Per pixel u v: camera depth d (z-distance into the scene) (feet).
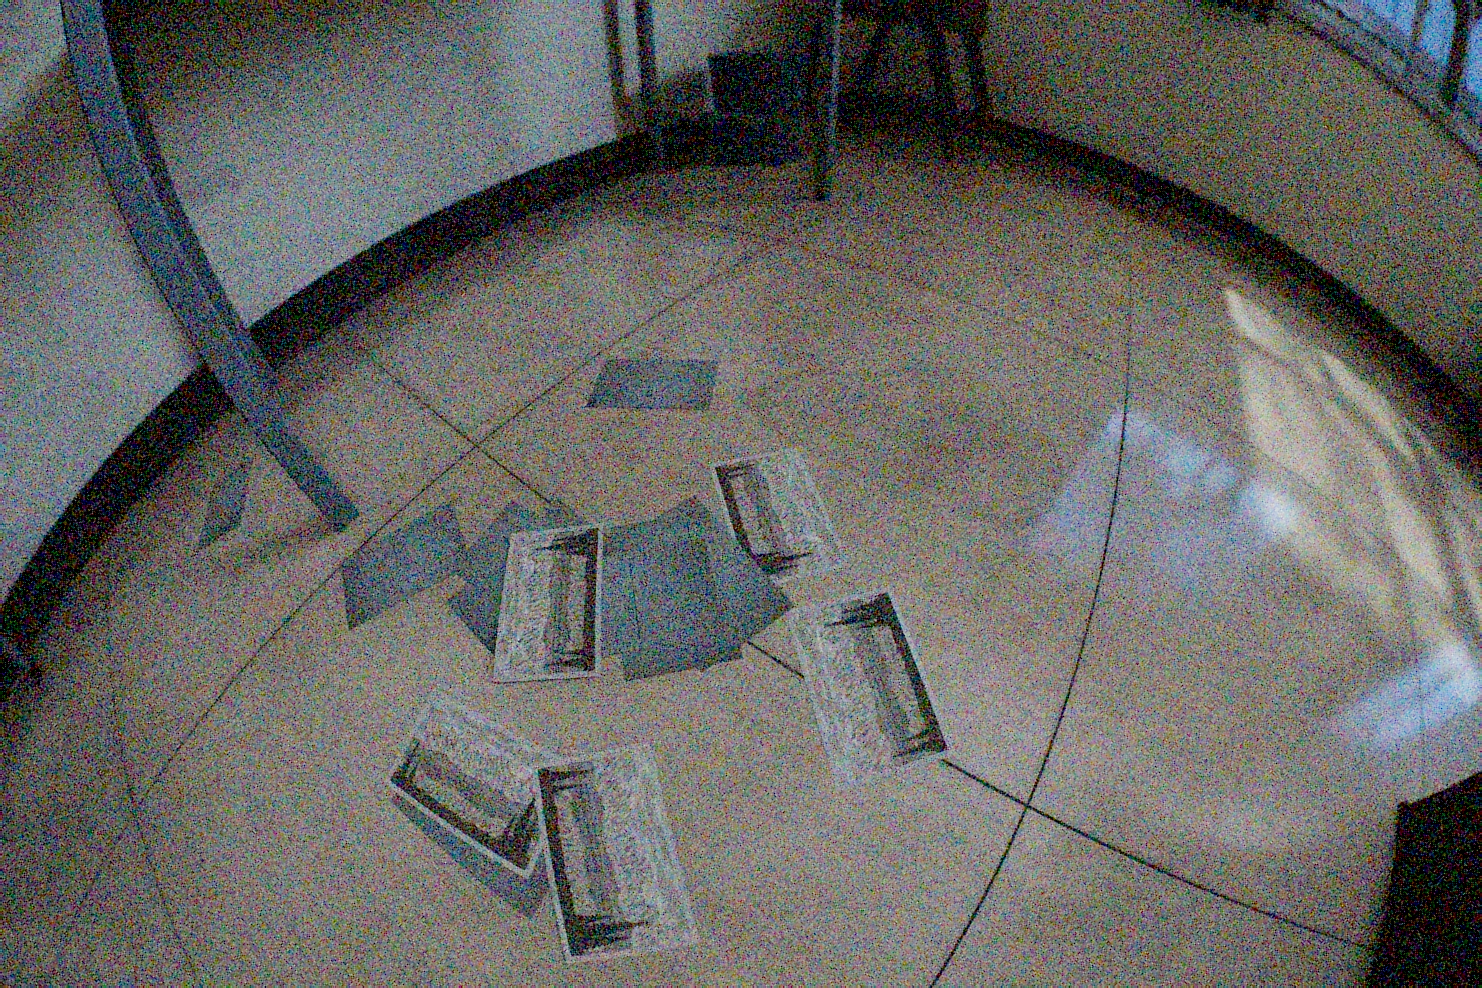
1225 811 0.775
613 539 1.372
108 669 0.919
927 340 1.980
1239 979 0.466
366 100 1.786
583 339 2.018
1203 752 0.890
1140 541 1.324
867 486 1.483
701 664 1.145
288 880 0.699
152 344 1.372
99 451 1.226
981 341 1.989
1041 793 0.907
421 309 2.340
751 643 1.181
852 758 0.998
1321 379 2.070
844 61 5.140
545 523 1.410
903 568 1.303
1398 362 2.665
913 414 1.685
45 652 0.841
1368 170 1.989
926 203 3.156
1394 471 1.515
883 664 1.135
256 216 1.624
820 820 0.917
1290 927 0.493
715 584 1.282
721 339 1.980
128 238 1.014
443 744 0.994
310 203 1.862
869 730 1.037
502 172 2.809
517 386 1.831
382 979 0.605
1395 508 1.335
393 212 2.335
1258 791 0.779
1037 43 3.939
